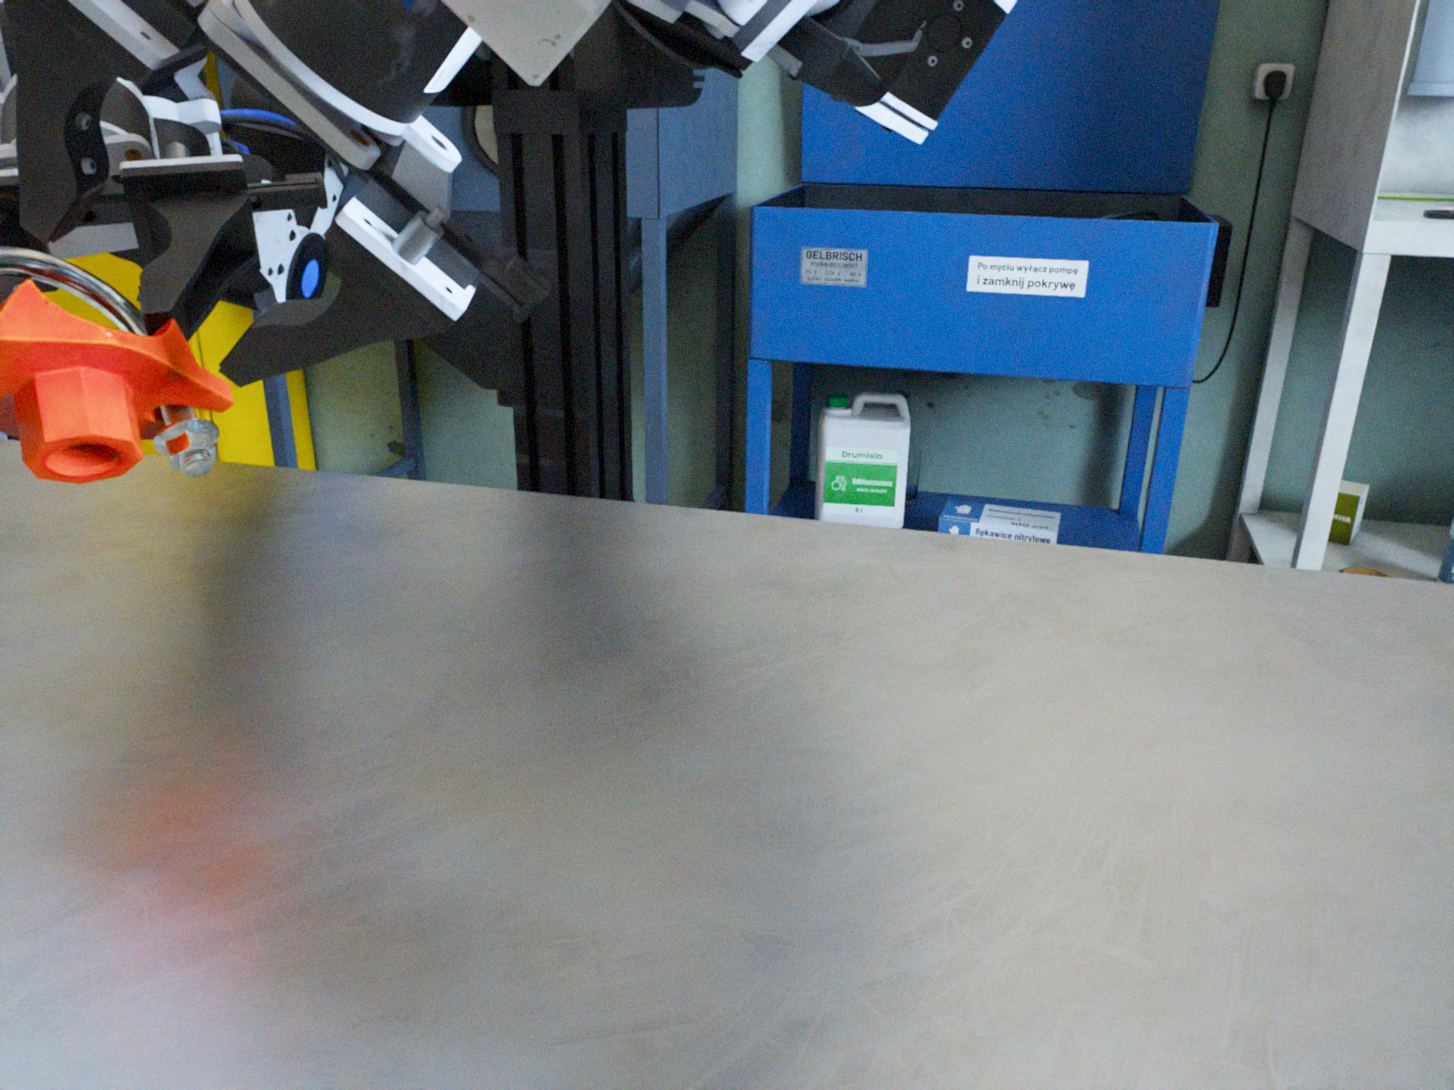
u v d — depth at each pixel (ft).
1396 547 7.733
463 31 0.996
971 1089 0.787
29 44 1.002
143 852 1.018
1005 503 8.661
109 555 1.643
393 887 0.977
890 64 1.366
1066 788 1.123
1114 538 8.018
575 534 1.734
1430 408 7.951
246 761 1.154
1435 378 7.874
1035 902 0.967
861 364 6.994
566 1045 0.819
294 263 2.272
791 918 0.946
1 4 1.577
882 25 1.279
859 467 7.892
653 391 7.197
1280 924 0.944
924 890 0.980
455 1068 0.799
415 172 1.094
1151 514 6.894
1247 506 8.310
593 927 0.934
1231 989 0.875
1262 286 7.940
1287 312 7.775
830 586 1.565
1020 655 1.382
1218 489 8.517
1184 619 1.479
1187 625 1.463
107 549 1.664
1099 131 7.681
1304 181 7.352
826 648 1.395
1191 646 1.408
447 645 1.393
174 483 1.934
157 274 1.318
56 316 1.139
